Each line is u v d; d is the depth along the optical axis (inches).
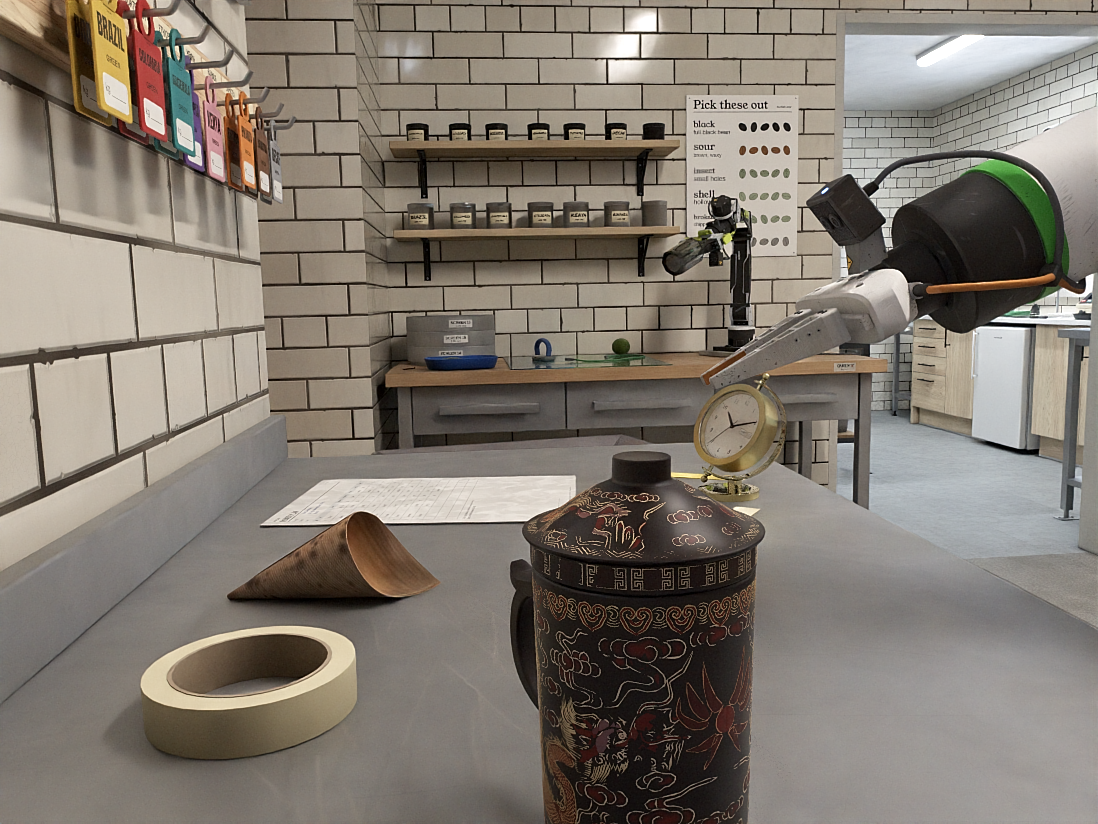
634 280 127.30
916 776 14.82
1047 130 24.00
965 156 23.34
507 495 36.53
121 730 17.05
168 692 16.48
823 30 125.50
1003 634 20.85
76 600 21.75
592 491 12.19
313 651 18.95
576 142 116.32
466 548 29.12
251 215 45.77
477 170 123.19
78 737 16.81
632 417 107.18
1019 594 23.56
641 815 11.34
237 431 41.60
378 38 119.72
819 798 14.23
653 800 11.30
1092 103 231.73
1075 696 17.60
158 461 31.04
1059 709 17.07
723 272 128.44
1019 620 21.71
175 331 33.31
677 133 125.28
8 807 14.49
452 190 123.19
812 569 26.09
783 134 126.50
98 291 26.49
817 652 20.04
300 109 93.84
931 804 14.00
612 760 11.33
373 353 101.43
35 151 22.88
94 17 21.82
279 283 95.87
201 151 32.22
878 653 19.91
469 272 124.84
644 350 128.73
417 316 120.88
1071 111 239.82
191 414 34.87
